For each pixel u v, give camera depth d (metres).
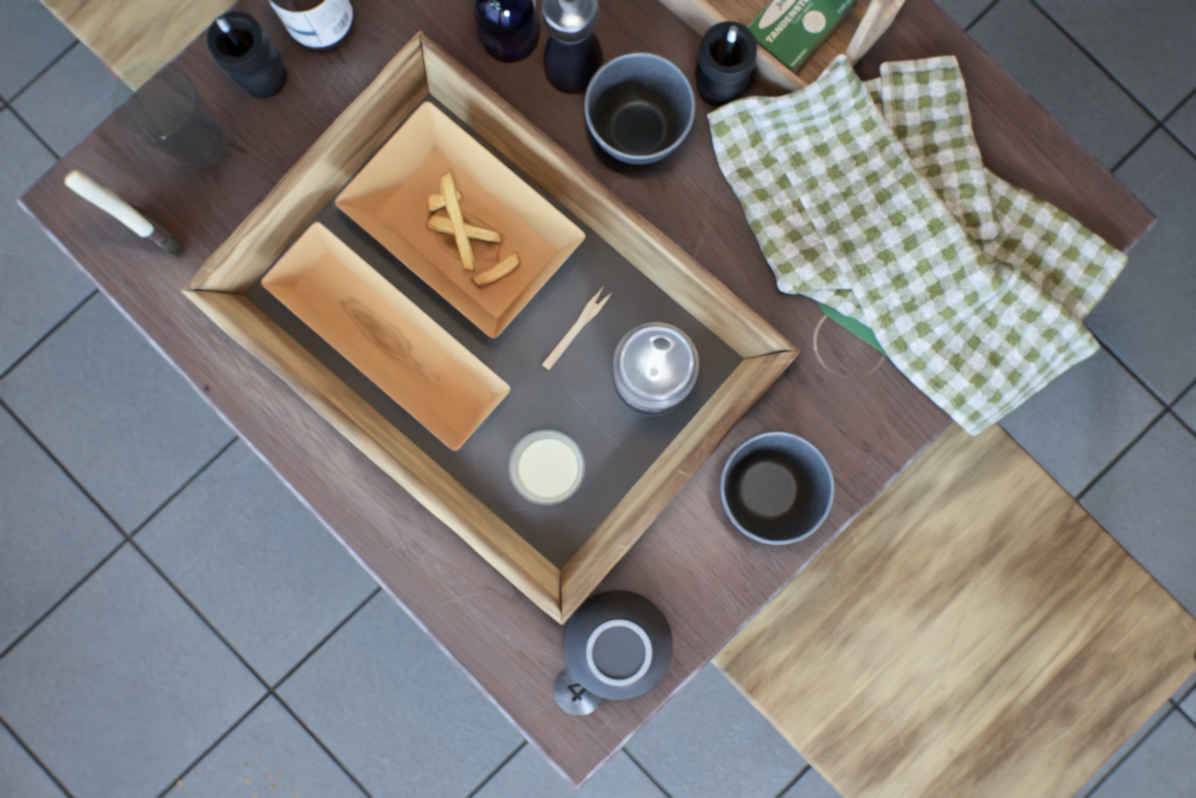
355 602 1.807
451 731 1.790
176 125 1.105
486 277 1.071
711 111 1.108
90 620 1.803
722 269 1.094
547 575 1.043
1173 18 1.896
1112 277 1.086
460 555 1.070
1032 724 1.332
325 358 1.077
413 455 1.056
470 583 1.067
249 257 1.064
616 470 1.069
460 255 1.086
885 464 1.079
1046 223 1.087
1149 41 1.892
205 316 1.089
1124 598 1.345
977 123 1.108
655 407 0.978
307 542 1.815
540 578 1.033
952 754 1.329
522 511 1.066
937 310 1.049
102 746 1.786
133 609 1.805
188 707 1.792
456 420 1.072
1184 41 1.892
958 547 1.350
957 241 1.046
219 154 1.103
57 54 1.883
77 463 1.824
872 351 1.088
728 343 1.078
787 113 1.053
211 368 1.084
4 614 1.803
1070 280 1.084
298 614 1.805
